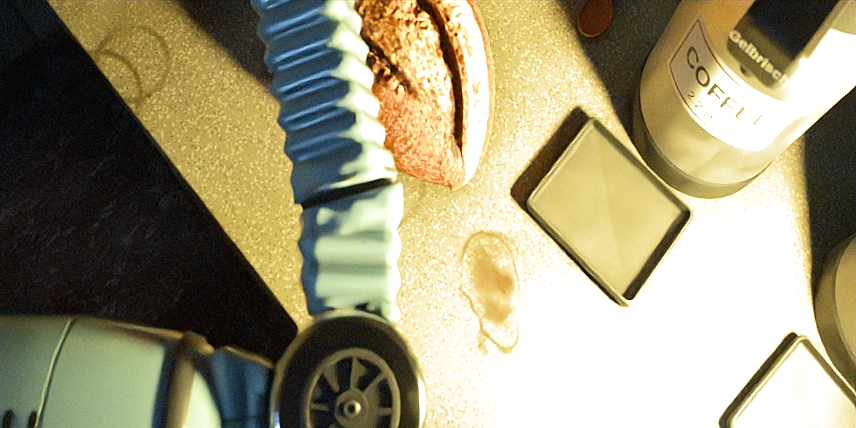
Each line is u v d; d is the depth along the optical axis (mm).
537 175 725
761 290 709
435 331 674
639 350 684
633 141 743
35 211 1607
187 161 701
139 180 1643
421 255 693
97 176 1639
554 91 752
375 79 646
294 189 449
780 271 716
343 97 440
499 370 669
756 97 577
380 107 652
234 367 413
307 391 409
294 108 446
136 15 739
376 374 419
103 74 720
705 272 710
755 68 465
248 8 751
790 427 671
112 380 385
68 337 394
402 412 422
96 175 1639
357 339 420
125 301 1568
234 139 711
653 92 687
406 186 711
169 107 715
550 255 703
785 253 722
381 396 419
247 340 1564
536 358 674
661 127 688
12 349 381
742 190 737
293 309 670
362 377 417
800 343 692
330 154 444
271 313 1584
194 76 725
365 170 439
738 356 690
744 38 456
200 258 1605
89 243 1597
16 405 367
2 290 1556
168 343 414
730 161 661
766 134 613
